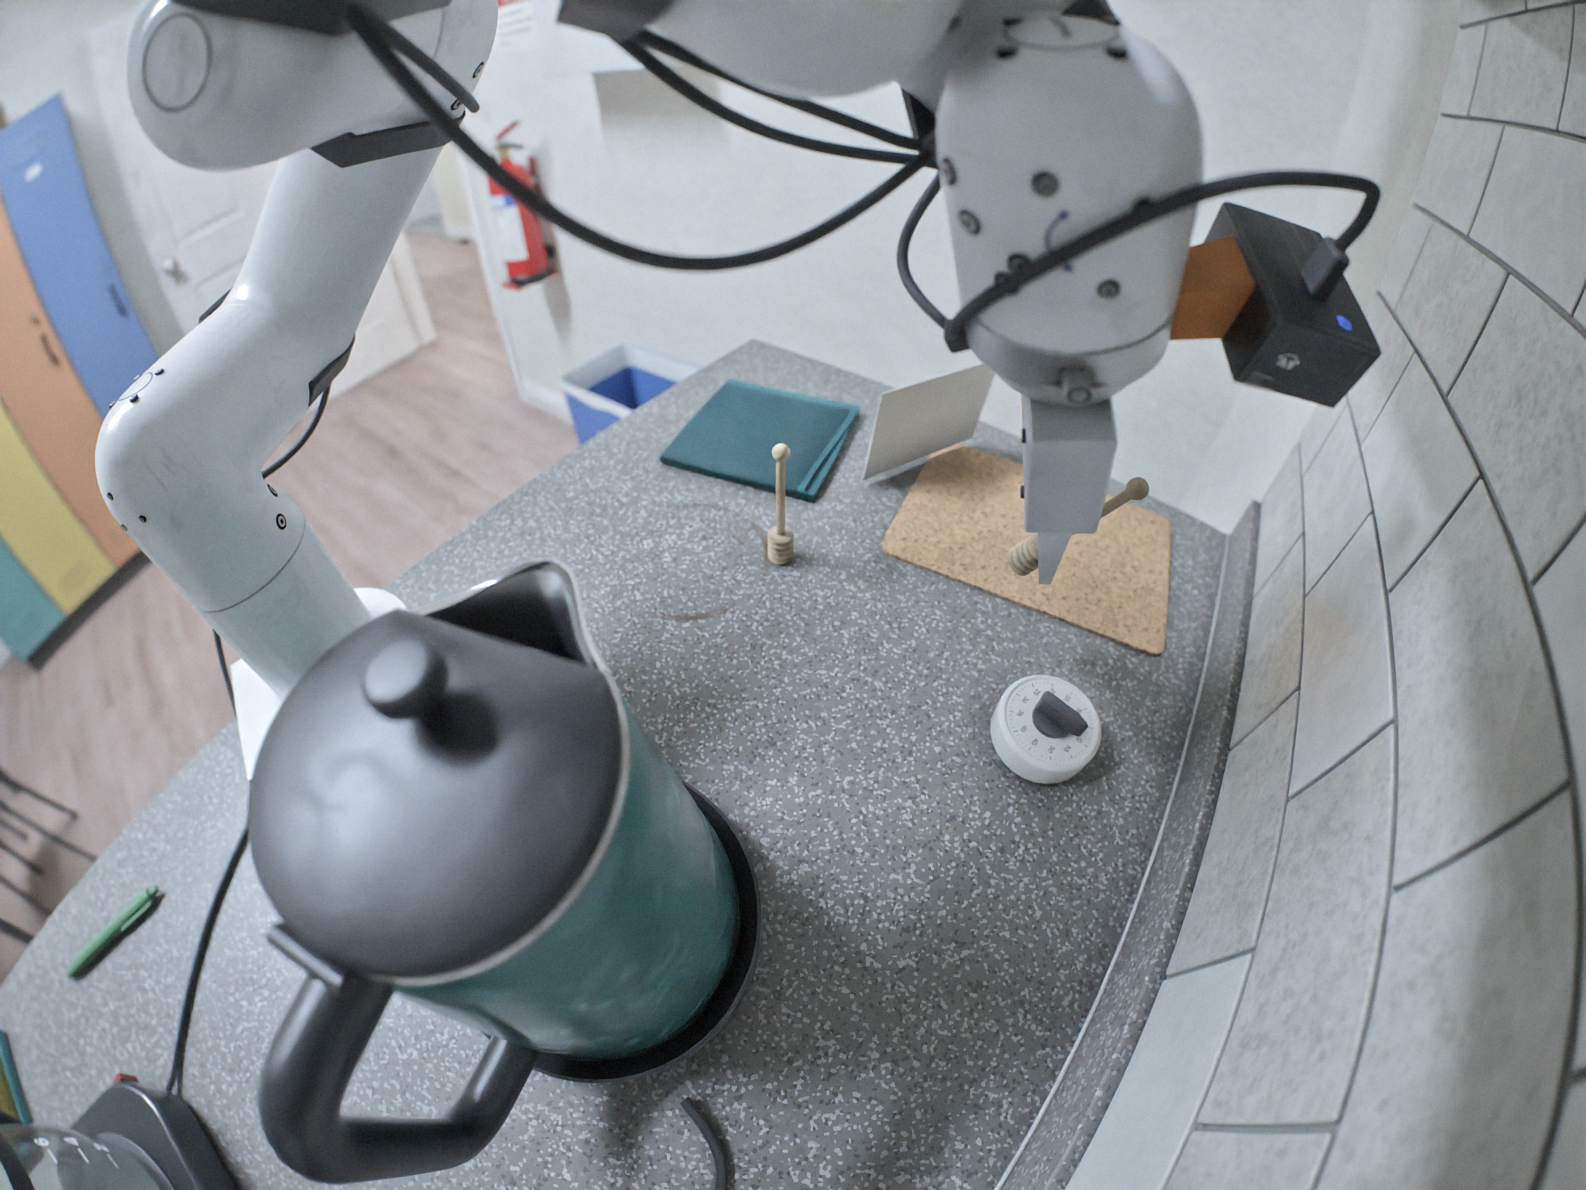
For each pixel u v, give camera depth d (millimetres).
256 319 225
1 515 1057
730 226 1259
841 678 420
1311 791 203
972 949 300
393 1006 263
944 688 414
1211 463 872
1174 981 225
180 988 237
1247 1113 120
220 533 210
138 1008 216
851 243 1124
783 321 1356
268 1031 236
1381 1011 97
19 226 749
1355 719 193
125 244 1335
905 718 399
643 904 166
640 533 513
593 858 136
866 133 169
